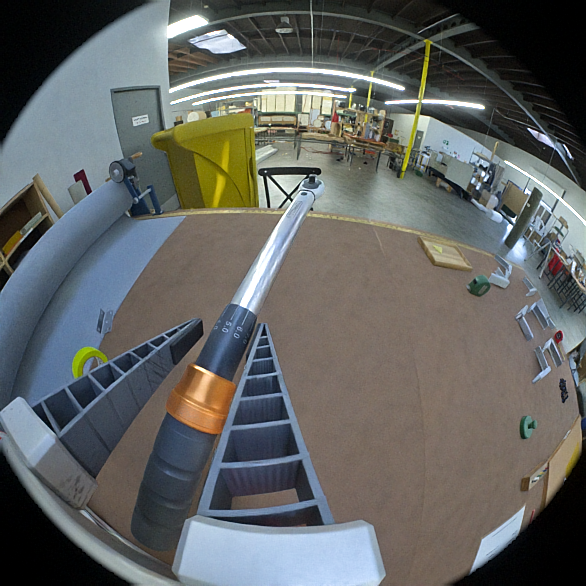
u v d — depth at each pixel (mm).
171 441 54
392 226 702
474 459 196
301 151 5691
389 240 632
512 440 186
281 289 468
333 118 4873
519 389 268
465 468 190
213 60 4167
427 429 264
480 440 220
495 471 155
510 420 223
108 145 992
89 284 456
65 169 637
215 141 1110
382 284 493
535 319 424
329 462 243
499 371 316
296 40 3100
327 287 477
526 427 180
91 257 507
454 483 176
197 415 62
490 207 4279
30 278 208
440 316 432
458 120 7836
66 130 433
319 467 238
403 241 638
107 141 953
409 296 471
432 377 331
